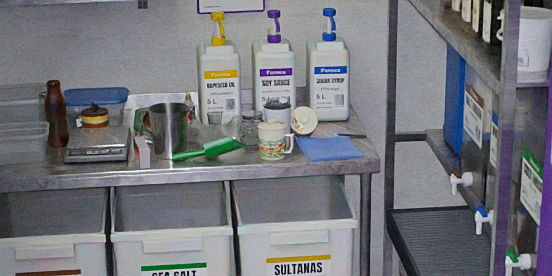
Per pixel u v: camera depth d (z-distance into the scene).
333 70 3.782
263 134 3.488
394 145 4.127
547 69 2.786
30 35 3.819
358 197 4.267
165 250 3.522
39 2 3.510
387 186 4.184
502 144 2.698
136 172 3.421
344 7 3.980
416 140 4.138
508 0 2.565
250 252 3.615
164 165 3.463
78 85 3.917
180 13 3.886
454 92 3.836
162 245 3.513
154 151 3.522
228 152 3.518
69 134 3.714
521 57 2.749
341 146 3.618
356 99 4.119
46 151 3.565
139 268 3.565
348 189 4.248
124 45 3.893
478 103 3.439
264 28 3.959
